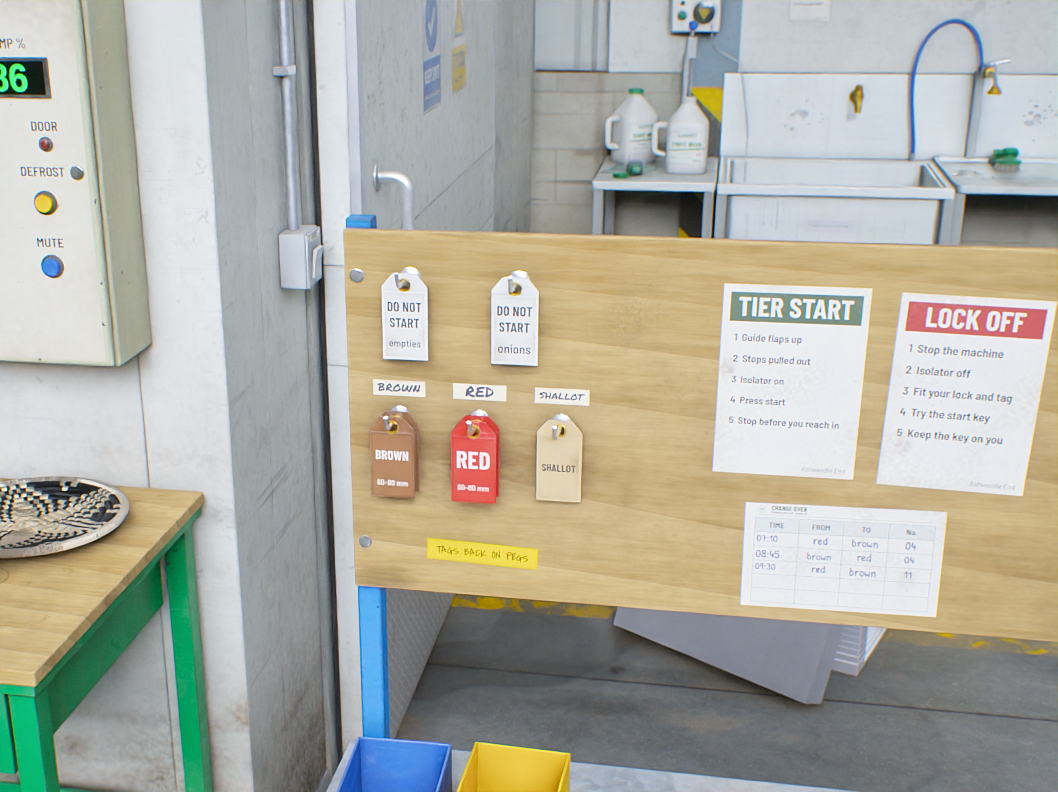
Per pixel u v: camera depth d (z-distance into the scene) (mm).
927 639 3666
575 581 1626
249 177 2334
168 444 2346
